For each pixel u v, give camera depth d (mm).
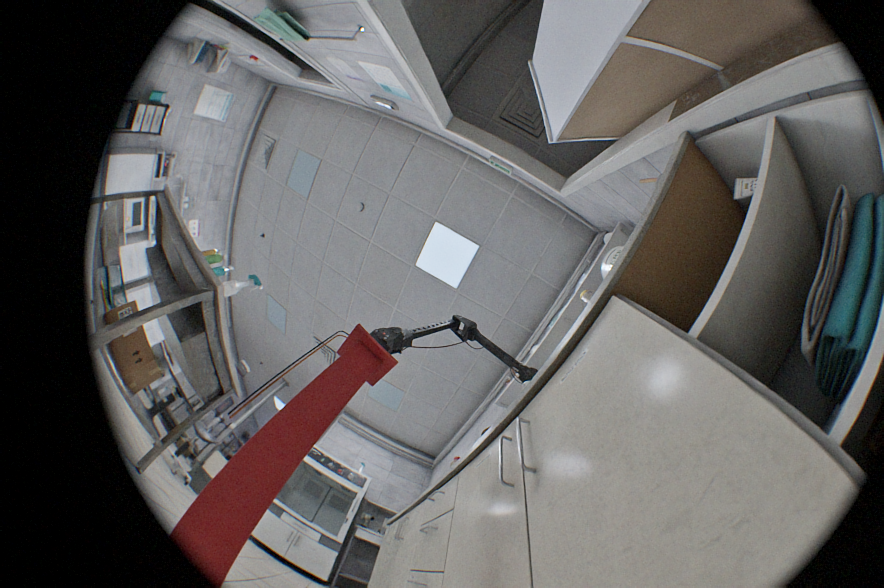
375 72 836
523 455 369
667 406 205
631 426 236
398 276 2190
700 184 393
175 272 362
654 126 471
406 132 1806
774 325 230
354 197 1968
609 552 119
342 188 1938
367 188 1948
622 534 129
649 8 134
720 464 101
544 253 2120
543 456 355
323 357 2478
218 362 423
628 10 157
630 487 173
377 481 2088
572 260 2134
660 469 157
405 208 2010
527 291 2221
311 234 2062
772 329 233
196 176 942
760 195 175
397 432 2861
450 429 2783
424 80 862
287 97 1541
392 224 2050
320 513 1184
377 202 1989
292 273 2189
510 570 182
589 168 1020
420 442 2916
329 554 651
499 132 1820
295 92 1532
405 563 416
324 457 1592
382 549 737
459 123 1432
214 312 391
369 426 2845
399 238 2087
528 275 2185
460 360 2445
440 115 1256
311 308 2312
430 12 736
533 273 2179
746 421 103
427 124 1536
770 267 201
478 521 356
